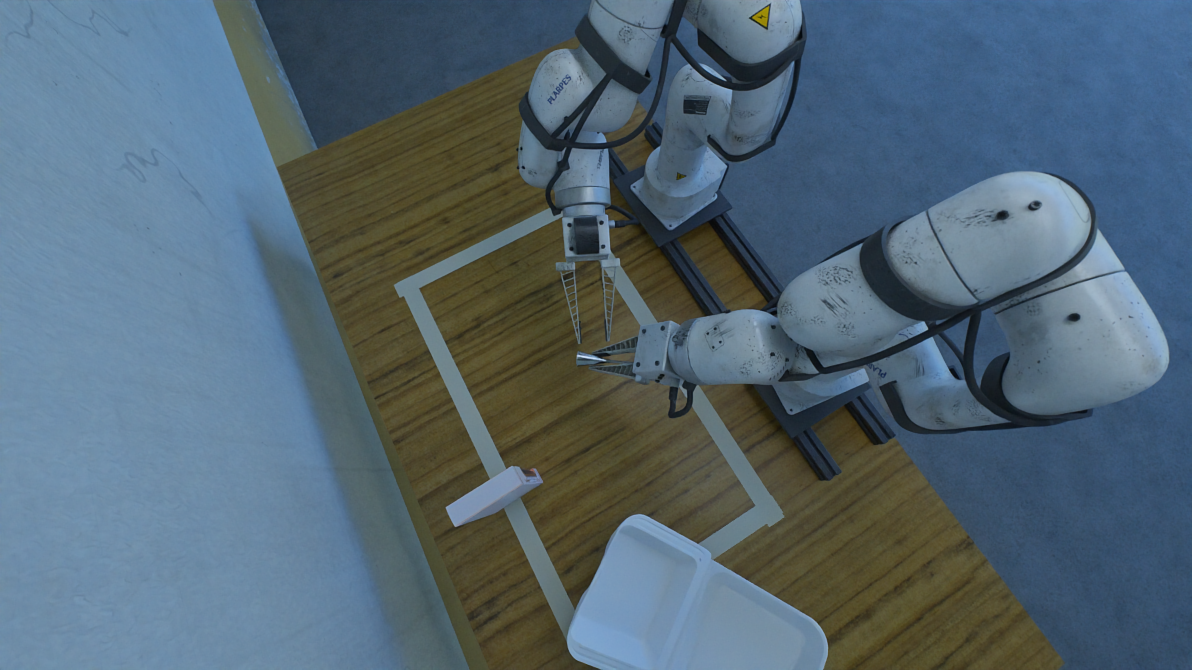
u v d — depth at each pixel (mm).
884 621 703
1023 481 1509
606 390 818
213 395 633
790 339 417
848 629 700
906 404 497
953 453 1538
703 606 697
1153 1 2174
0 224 463
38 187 528
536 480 704
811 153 1917
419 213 934
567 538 744
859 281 347
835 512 752
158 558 449
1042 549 1445
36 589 348
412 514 1049
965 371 365
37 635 336
